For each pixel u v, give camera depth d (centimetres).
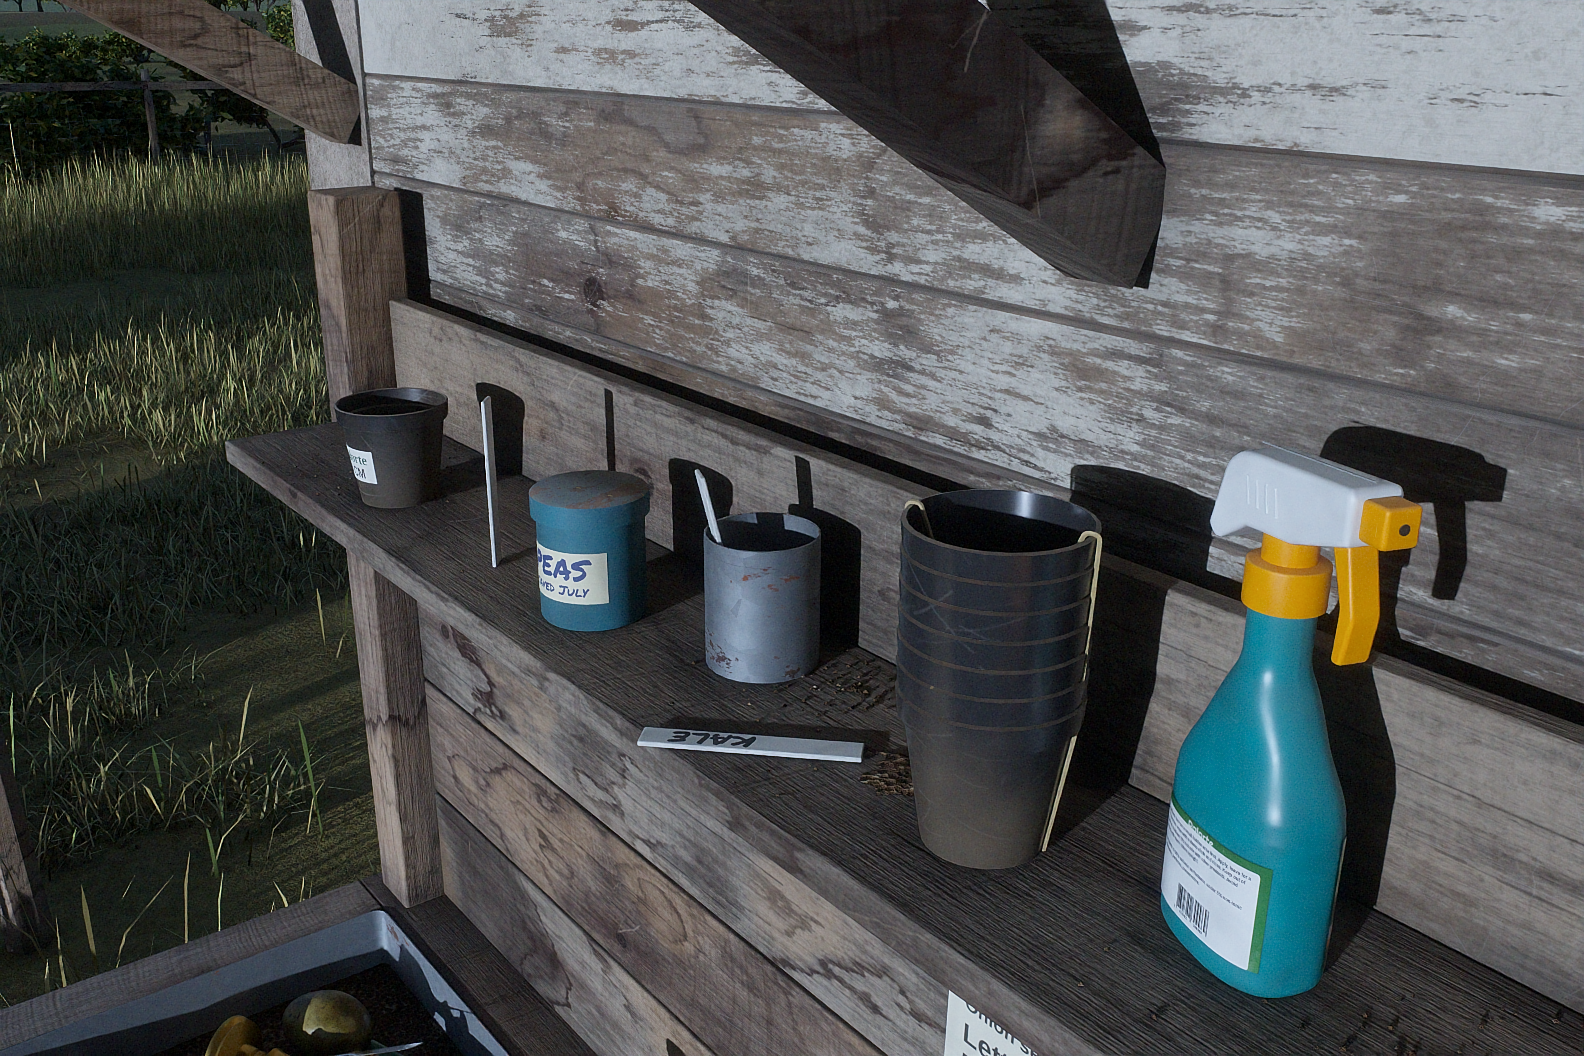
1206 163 69.3
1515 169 57.8
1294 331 67.4
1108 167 68.5
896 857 68.6
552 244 122.4
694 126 102.3
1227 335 70.4
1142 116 71.6
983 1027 89.4
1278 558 55.1
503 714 139.9
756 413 103.7
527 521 113.6
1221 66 67.5
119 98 1762.8
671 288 109.1
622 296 115.1
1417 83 60.2
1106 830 70.9
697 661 89.2
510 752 140.8
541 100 118.8
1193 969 60.6
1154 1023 57.3
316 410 720.2
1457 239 60.3
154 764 359.7
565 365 115.2
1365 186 63.0
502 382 124.7
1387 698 62.0
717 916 115.2
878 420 93.0
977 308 83.7
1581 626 59.5
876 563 88.4
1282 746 56.0
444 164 135.8
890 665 88.8
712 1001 117.8
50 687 421.7
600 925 132.3
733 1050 116.7
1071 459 80.3
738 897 110.8
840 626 92.7
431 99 135.1
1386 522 49.4
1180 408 73.6
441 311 135.6
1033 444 82.4
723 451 99.3
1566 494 58.9
